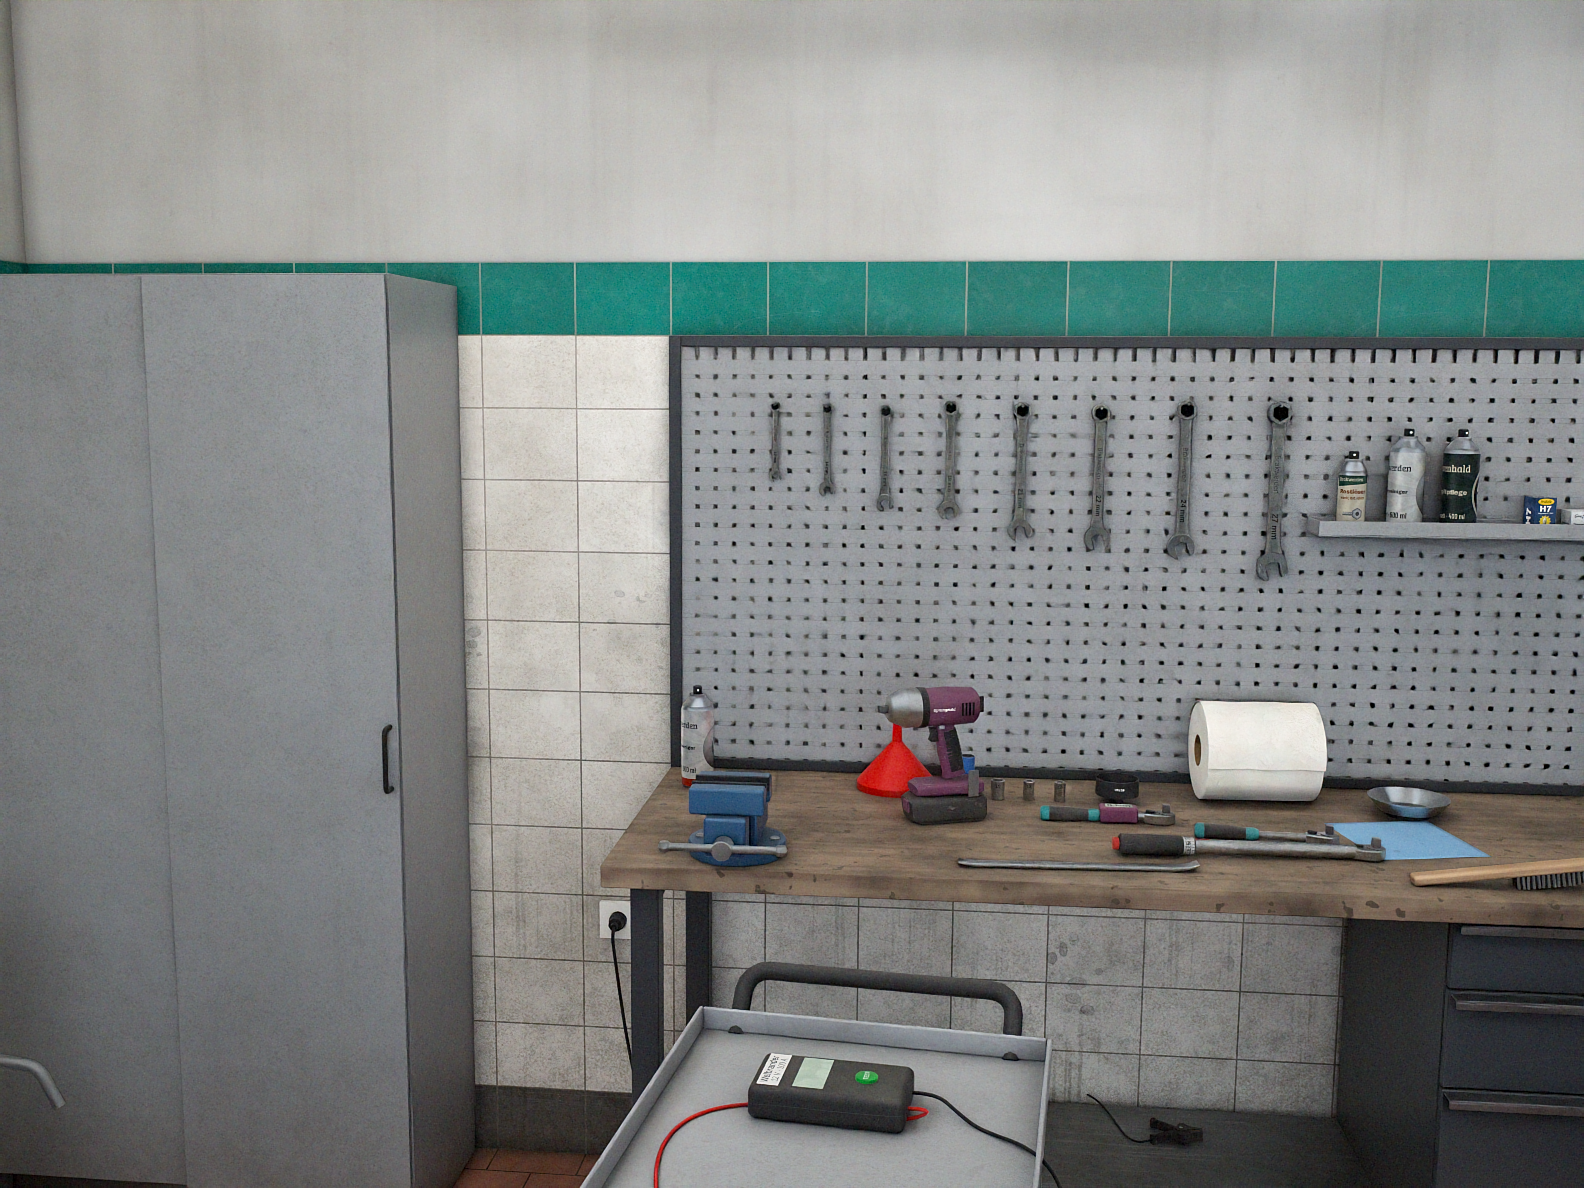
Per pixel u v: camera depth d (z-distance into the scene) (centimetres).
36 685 295.0
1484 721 303.6
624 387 315.4
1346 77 293.1
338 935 294.3
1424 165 293.8
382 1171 300.1
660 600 320.7
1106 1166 296.4
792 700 318.1
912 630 313.4
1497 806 295.7
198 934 297.4
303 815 291.7
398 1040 295.9
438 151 313.7
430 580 303.6
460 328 317.3
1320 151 295.4
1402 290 296.5
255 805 292.5
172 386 282.9
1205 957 318.6
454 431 316.6
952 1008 326.0
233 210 319.9
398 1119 298.2
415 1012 300.0
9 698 295.9
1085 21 296.8
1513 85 290.1
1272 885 248.4
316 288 277.5
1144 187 299.8
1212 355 302.0
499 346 317.0
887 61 301.8
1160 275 301.0
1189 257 300.7
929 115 302.3
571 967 334.0
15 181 322.0
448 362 311.9
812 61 303.3
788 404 309.8
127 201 322.1
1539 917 241.3
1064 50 297.9
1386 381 296.9
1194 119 297.1
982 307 305.4
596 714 325.6
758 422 311.0
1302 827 281.0
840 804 294.4
